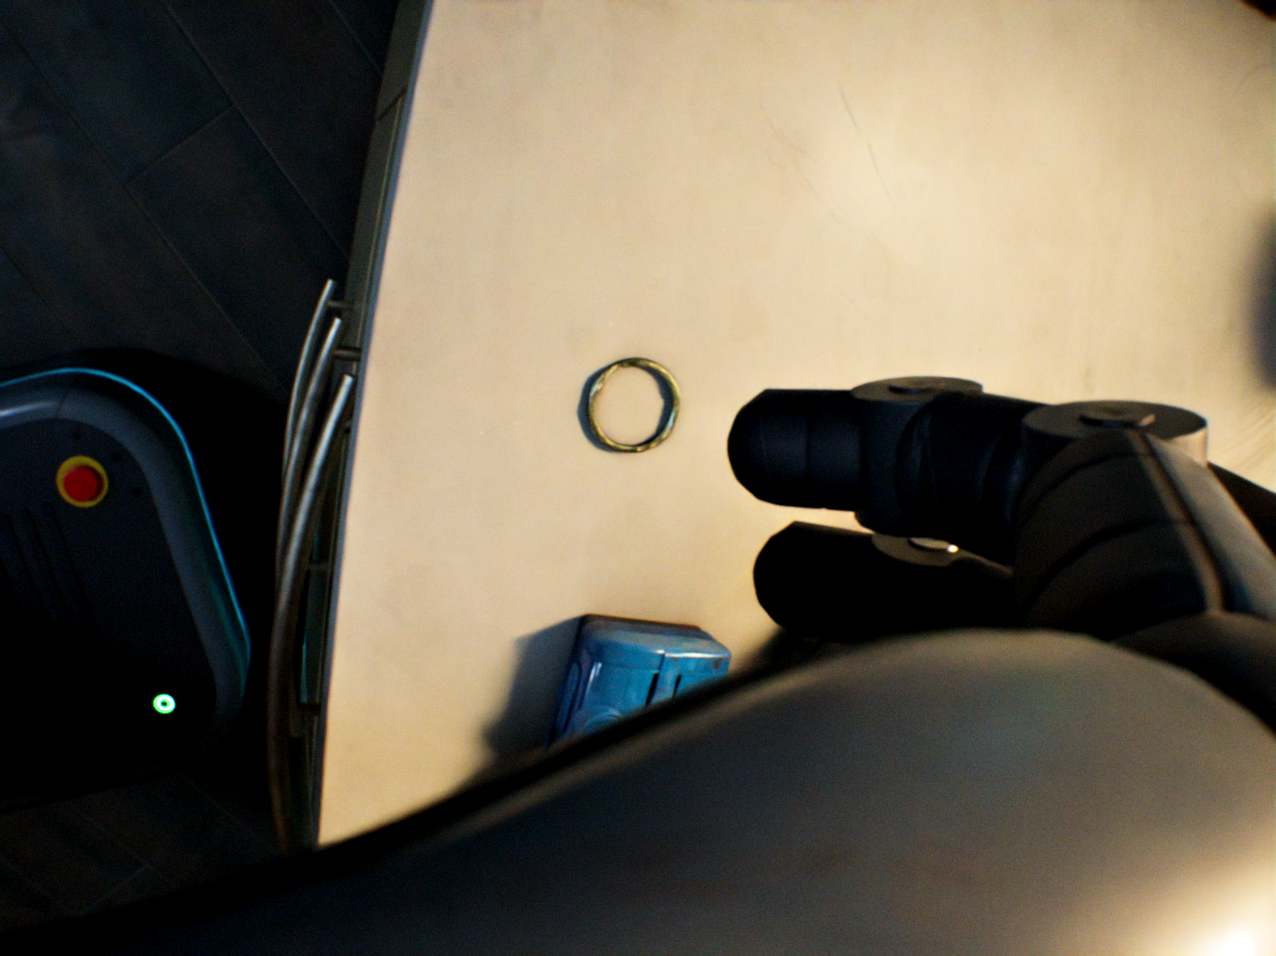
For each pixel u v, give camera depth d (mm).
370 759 290
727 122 267
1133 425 73
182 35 853
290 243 966
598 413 281
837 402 102
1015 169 308
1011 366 334
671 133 262
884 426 96
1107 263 337
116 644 787
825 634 117
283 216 954
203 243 931
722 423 298
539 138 249
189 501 794
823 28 267
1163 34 314
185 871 1145
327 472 334
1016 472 79
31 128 825
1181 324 363
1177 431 70
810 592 115
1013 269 321
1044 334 335
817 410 103
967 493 84
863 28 272
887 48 277
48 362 828
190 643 813
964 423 87
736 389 296
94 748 806
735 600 321
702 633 307
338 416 328
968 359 326
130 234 899
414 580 277
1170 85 323
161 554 779
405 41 603
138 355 901
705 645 296
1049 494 64
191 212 916
